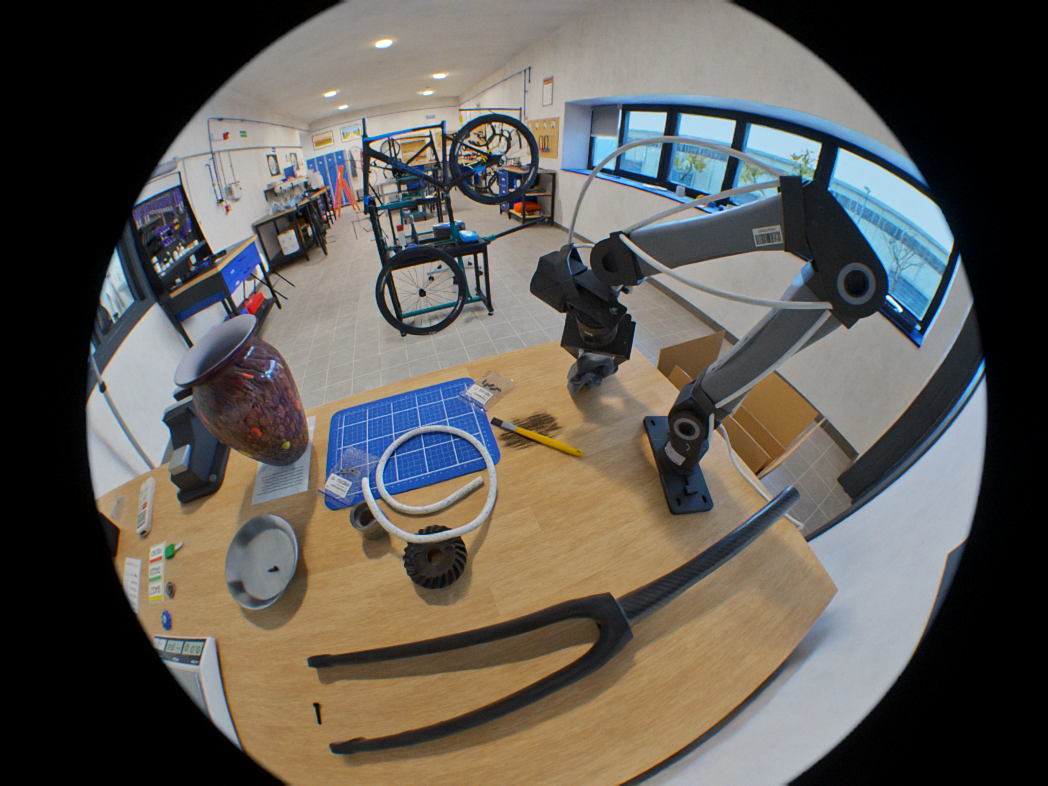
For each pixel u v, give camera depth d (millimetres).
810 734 110
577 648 296
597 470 467
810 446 1569
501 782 181
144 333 1098
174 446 352
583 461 478
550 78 2914
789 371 1857
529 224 2192
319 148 5851
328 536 371
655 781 185
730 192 187
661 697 249
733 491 438
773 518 319
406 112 6243
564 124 3200
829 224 152
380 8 1115
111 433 703
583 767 196
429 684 259
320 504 403
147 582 219
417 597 330
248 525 332
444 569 336
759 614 303
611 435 515
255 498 393
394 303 2038
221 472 404
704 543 382
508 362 641
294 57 1400
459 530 359
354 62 2315
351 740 181
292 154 4257
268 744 141
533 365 636
